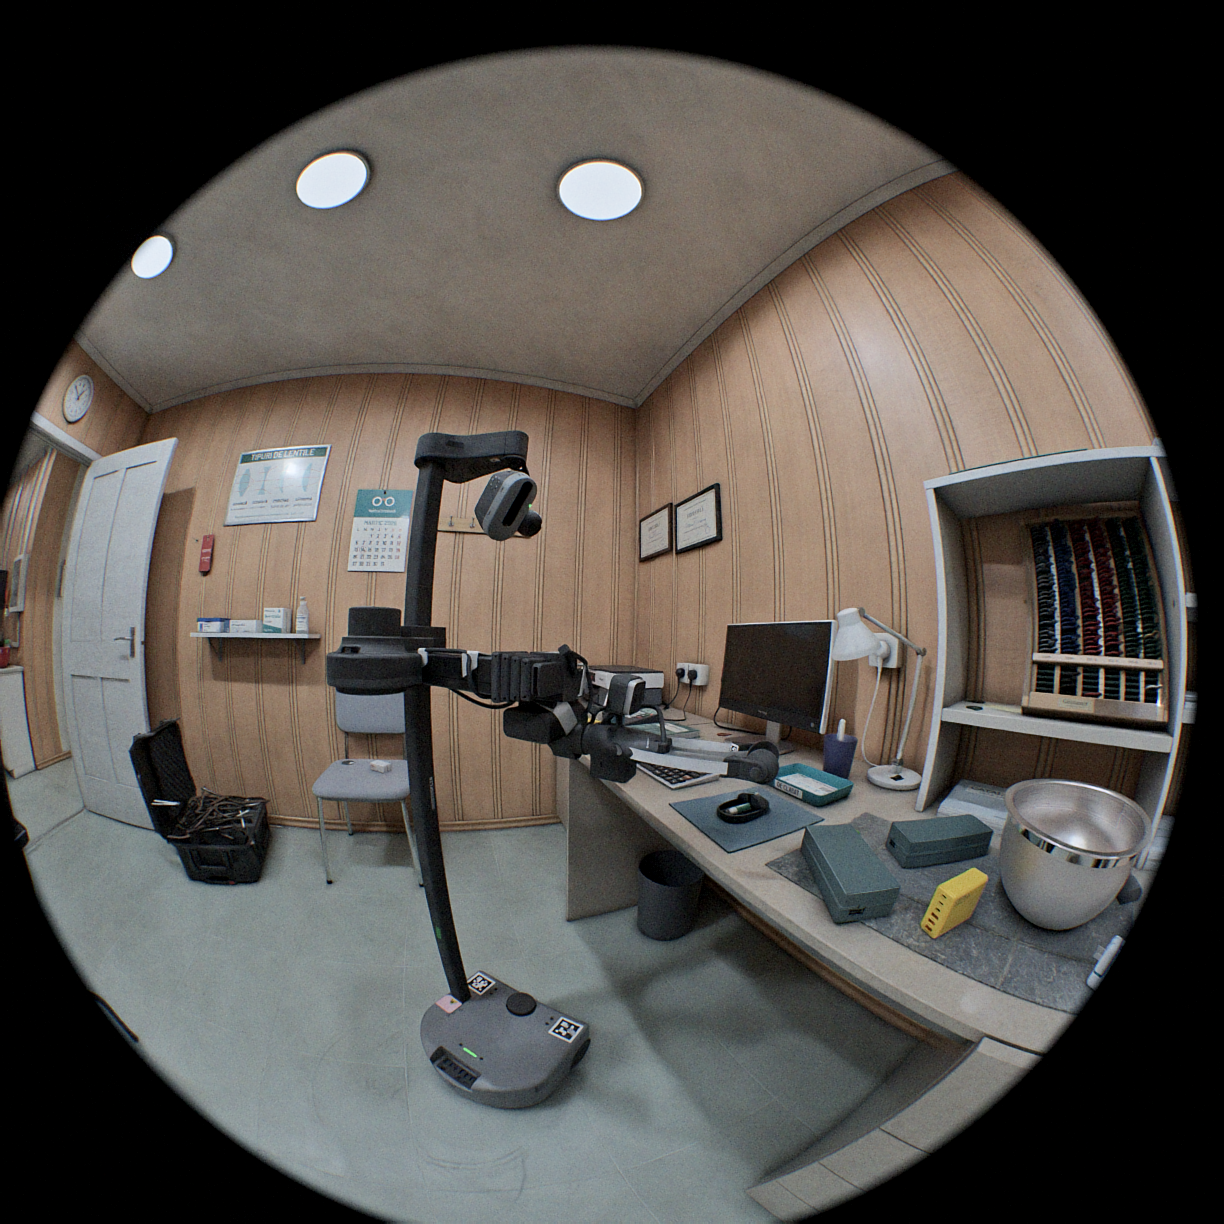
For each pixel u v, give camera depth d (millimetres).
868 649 565
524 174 460
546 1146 248
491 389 1733
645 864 1187
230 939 551
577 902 1147
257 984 449
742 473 1245
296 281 650
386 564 1603
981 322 252
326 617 1514
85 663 569
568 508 1931
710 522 1430
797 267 724
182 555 1129
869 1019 461
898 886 248
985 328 252
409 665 434
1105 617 159
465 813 1788
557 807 1919
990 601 472
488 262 900
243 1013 312
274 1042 287
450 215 604
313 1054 322
